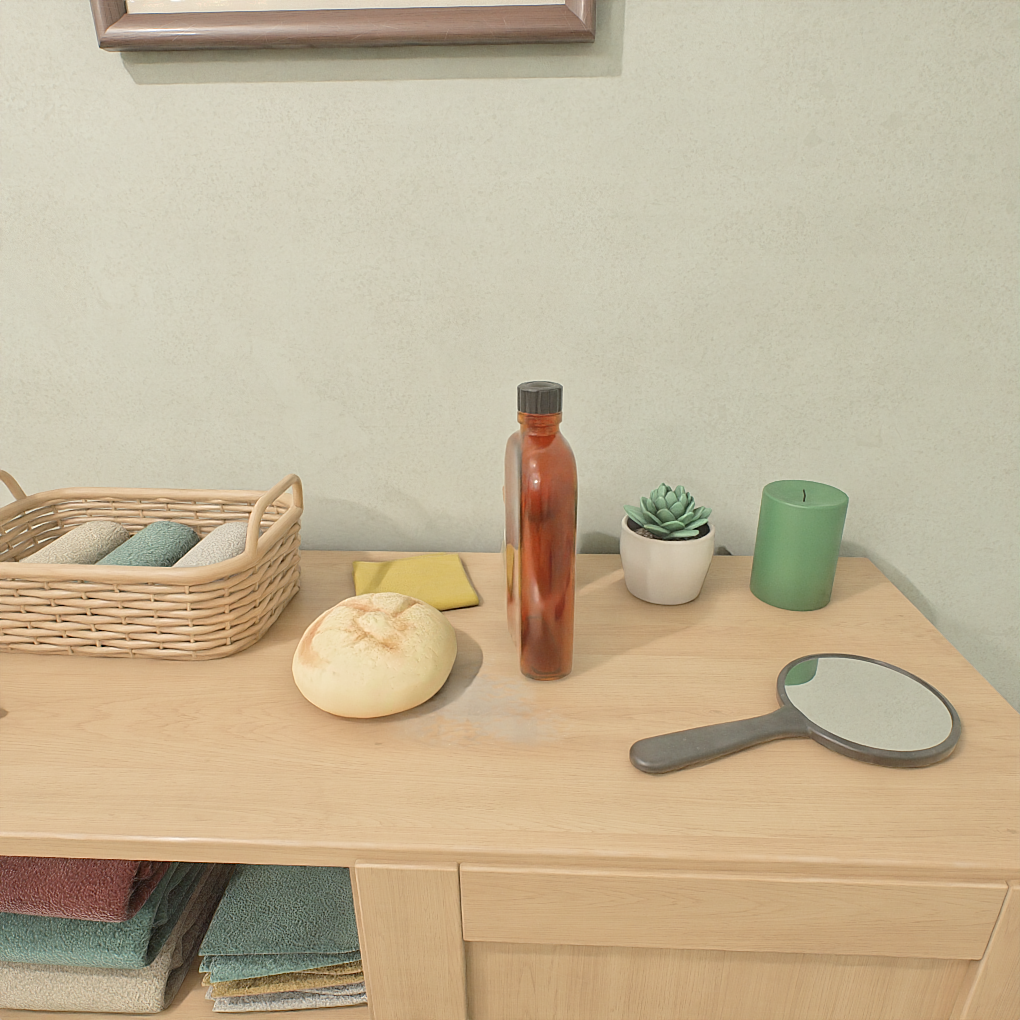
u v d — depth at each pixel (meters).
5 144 0.608
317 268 0.636
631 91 0.572
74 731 0.466
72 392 0.692
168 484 0.726
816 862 0.368
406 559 0.686
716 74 0.564
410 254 0.628
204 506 0.656
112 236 0.633
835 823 0.389
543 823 0.391
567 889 0.377
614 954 0.407
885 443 0.675
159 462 0.717
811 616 0.597
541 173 0.598
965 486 0.688
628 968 0.411
